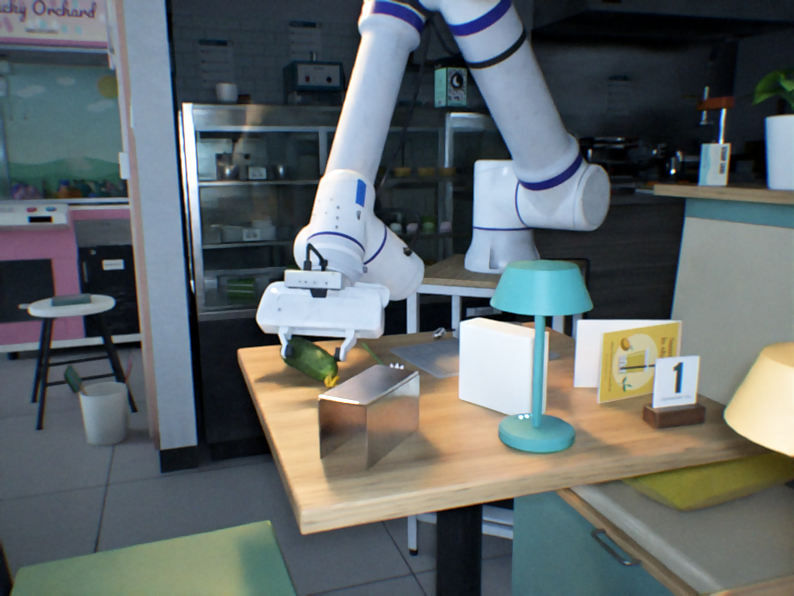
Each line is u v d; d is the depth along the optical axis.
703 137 5.762
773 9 4.870
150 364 2.494
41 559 1.878
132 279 3.784
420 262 1.271
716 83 5.697
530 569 1.544
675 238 2.868
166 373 2.320
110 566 1.061
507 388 0.886
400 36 1.339
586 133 5.412
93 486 2.288
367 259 1.175
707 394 1.506
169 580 1.024
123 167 2.347
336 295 1.076
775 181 1.287
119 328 3.813
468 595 1.062
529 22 5.089
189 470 2.396
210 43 4.433
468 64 1.399
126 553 1.095
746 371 1.406
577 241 2.724
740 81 5.771
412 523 1.853
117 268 3.748
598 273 2.784
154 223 2.215
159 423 2.346
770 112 5.929
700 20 5.317
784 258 1.321
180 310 2.294
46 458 2.504
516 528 1.595
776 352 0.428
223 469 2.400
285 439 0.823
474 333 0.913
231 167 2.541
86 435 2.629
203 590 1.000
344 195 1.135
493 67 1.370
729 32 5.428
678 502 1.127
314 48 4.640
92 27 3.490
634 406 0.922
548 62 5.194
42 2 3.403
